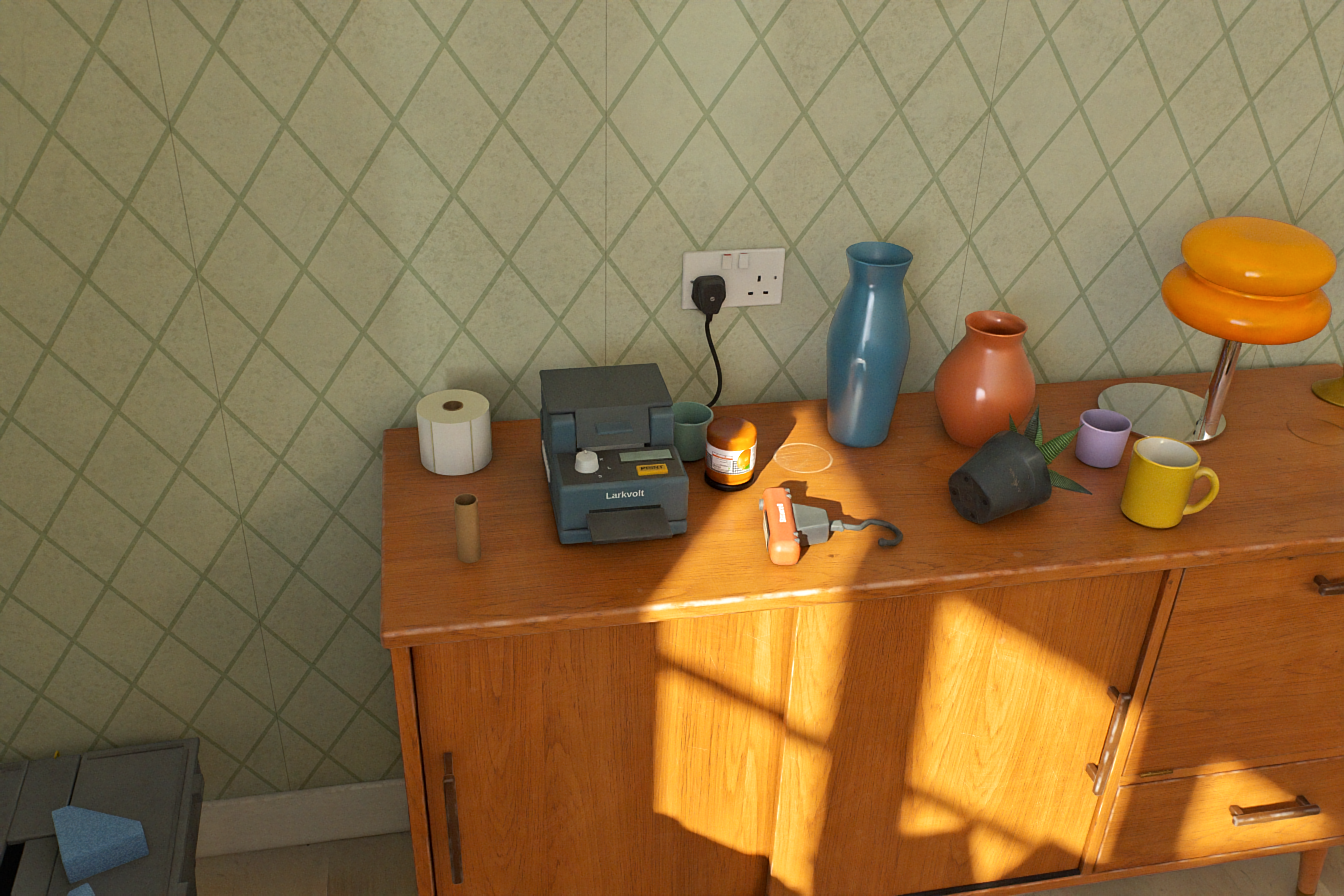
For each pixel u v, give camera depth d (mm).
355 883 2009
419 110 1508
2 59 1387
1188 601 1544
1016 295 1815
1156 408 1796
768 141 1617
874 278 1560
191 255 1543
